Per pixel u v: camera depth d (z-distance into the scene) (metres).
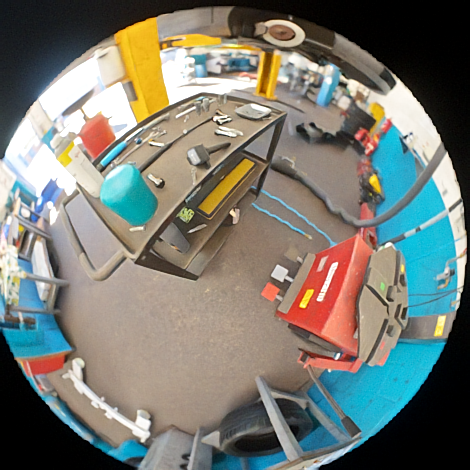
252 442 0.397
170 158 0.364
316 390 0.688
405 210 0.701
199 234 0.652
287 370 0.852
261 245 1.134
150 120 0.433
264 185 1.293
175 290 1.028
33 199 1.181
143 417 0.538
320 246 1.142
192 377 0.834
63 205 0.277
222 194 0.679
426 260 0.334
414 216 0.551
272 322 0.975
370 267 0.360
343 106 2.606
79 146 1.299
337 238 1.168
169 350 0.895
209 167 0.338
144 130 0.399
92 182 0.276
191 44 0.296
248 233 1.158
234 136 0.382
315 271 0.790
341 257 0.592
